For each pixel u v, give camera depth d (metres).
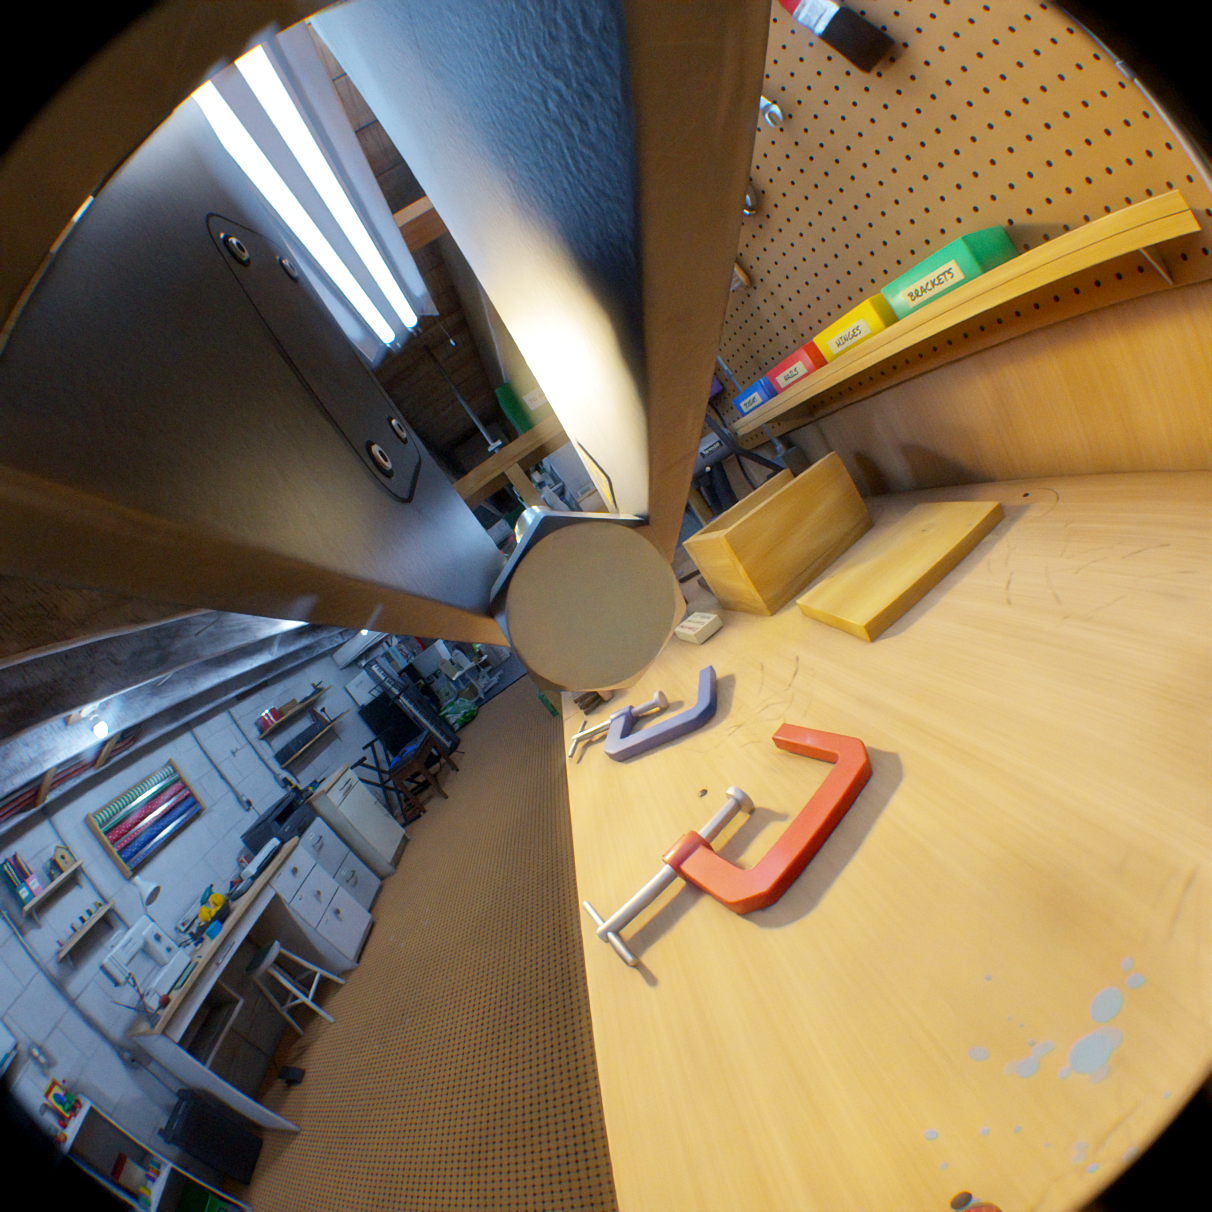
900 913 0.157
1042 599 0.238
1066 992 0.066
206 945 1.199
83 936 0.768
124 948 0.815
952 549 0.352
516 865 2.074
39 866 0.734
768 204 0.405
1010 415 0.346
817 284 0.452
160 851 1.582
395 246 0.536
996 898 0.126
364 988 1.641
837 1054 0.114
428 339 1.291
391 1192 0.492
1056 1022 0.059
